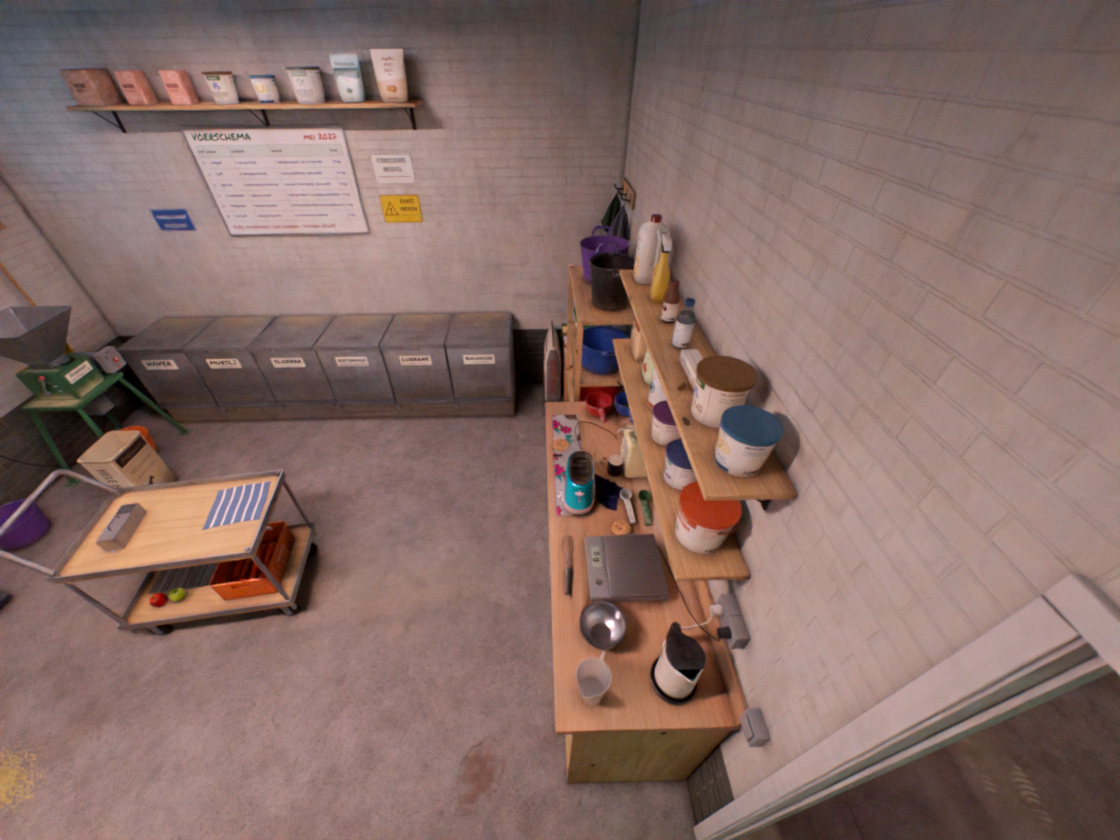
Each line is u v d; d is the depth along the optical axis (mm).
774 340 1219
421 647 2534
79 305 3728
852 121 903
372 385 3797
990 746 2159
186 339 3618
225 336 3652
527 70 2864
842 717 968
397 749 2166
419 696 2342
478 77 2882
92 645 2555
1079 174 527
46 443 3460
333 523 3199
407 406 4009
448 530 3146
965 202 668
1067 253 541
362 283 3786
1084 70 520
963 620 684
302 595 2780
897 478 806
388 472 3580
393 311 3964
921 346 750
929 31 723
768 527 1271
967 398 671
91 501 3370
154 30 2700
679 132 1992
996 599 633
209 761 2135
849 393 927
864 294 879
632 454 2180
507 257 3665
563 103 2984
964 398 676
